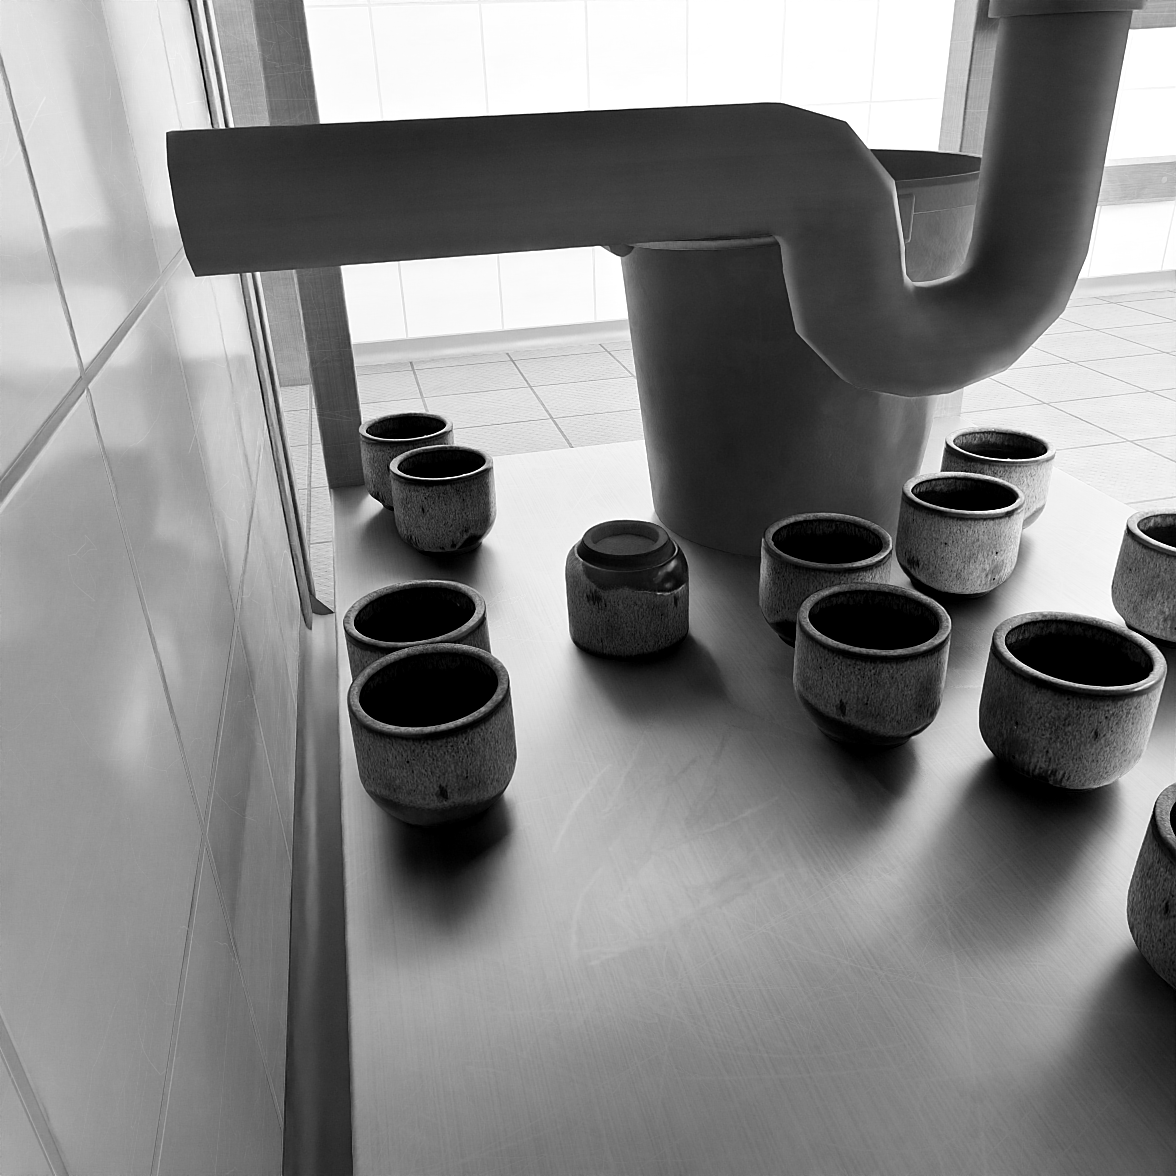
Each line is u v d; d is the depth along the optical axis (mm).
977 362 348
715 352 700
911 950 432
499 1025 405
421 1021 408
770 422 711
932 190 626
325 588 1176
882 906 454
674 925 449
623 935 445
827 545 678
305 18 773
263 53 776
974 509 732
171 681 416
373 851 498
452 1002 416
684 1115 368
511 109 1949
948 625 534
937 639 522
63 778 272
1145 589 625
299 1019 625
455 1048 396
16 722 245
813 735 570
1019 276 339
